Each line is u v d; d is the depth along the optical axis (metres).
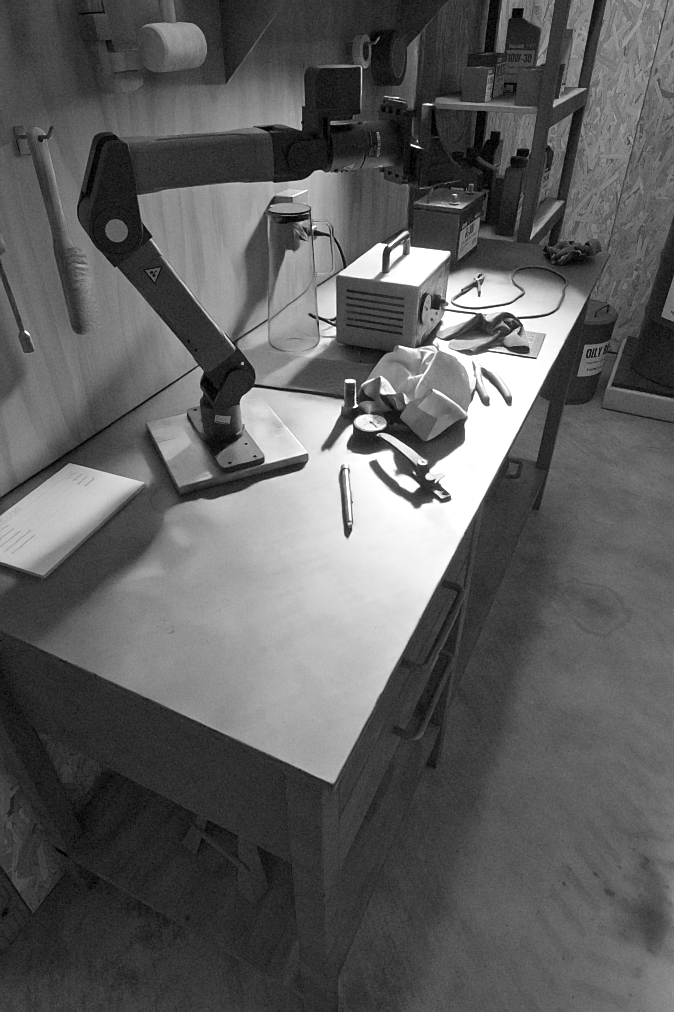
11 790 1.172
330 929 0.913
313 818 0.705
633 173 2.990
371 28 1.563
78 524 0.901
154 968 1.262
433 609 0.988
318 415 1.151
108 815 1.322
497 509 2.120
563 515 2.377
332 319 1.486
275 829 0.852
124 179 0.760
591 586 2.088
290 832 0.751
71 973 1.256
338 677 0.704
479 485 0.983
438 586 0.817
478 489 0.975
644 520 2.353
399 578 0.825
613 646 1.893
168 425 1.094
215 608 0.784
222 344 0.942
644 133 2.891
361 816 0.912
